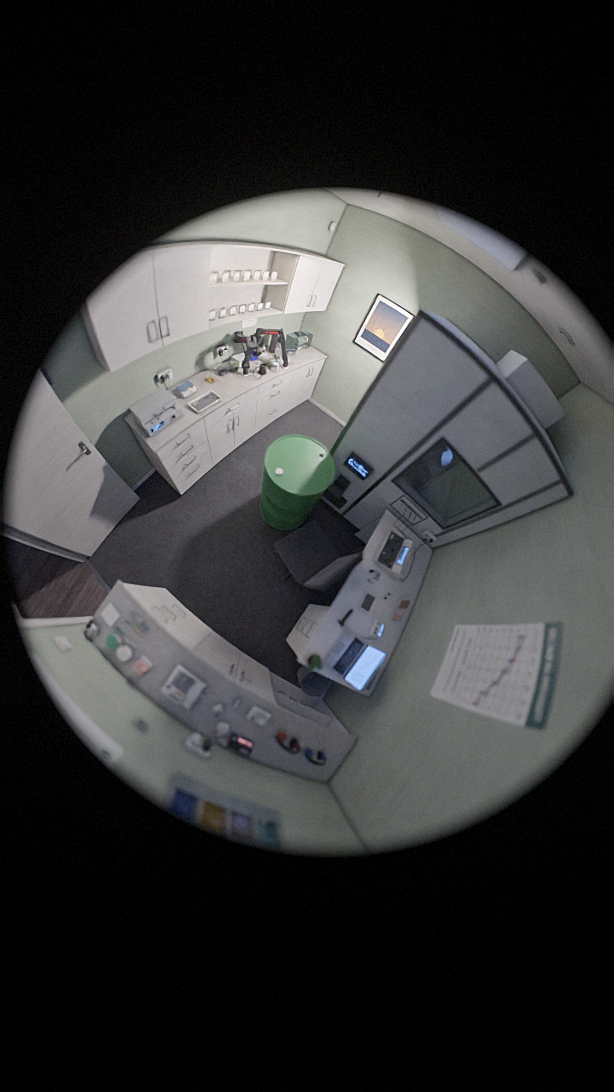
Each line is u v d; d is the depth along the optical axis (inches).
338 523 100.84
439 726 28.36
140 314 21.11
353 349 84.55
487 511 52.54
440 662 41.60
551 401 32.47
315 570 70.22
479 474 46.61
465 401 36.04
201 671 34.72
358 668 50.21
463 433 41.77
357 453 65.70
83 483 37.24
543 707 15.55
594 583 19.38
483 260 24.16
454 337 27.39
